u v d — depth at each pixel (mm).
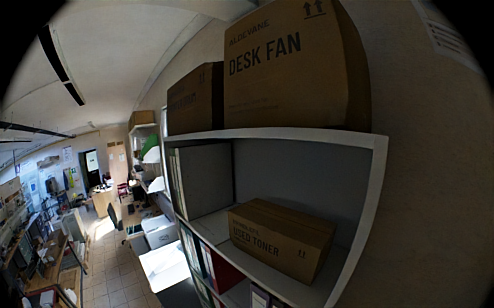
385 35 206
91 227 3022
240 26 257
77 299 986
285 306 377
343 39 143
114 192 4682
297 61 206
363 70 232
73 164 3753
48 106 778
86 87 1073
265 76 262
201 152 656
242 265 451
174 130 588
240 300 671
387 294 400
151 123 1697
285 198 640
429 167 262
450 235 213
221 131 339
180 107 514
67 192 3702
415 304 294
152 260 1097
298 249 357
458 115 133
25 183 1791
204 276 798
